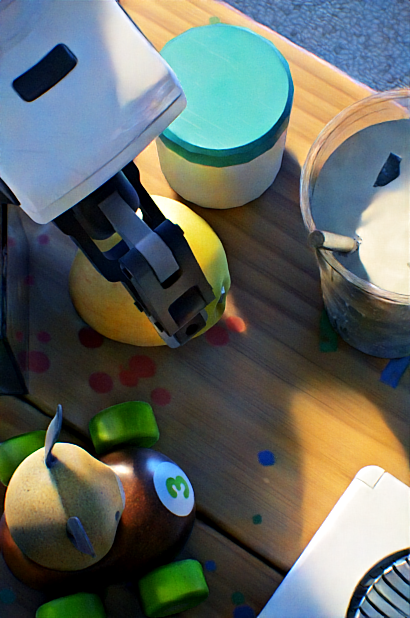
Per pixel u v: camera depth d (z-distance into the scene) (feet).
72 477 1.931
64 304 2.321
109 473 1.986
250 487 2.215
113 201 1.838
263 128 2.179
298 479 2.218
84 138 1.506
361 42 5.876
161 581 2.067
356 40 5.879
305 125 2.429
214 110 2.190
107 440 2.145
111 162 1.526
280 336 2.299
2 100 1.525
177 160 2.241
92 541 1.936
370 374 2.276
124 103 1.514
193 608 2.152
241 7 5.937
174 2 2.514
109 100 1.514
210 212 2.375
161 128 1.549
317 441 2.239
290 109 2.209
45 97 1.521
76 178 1.512
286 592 2.078
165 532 2.065
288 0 5.947
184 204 2.380
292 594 2.077
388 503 2.122
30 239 2.361
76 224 1.899
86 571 2.072
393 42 5.875
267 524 2.195
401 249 1.985
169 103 1.534
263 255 2.348
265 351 2.291
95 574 2.073
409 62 5.842
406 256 1.982
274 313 2.313
